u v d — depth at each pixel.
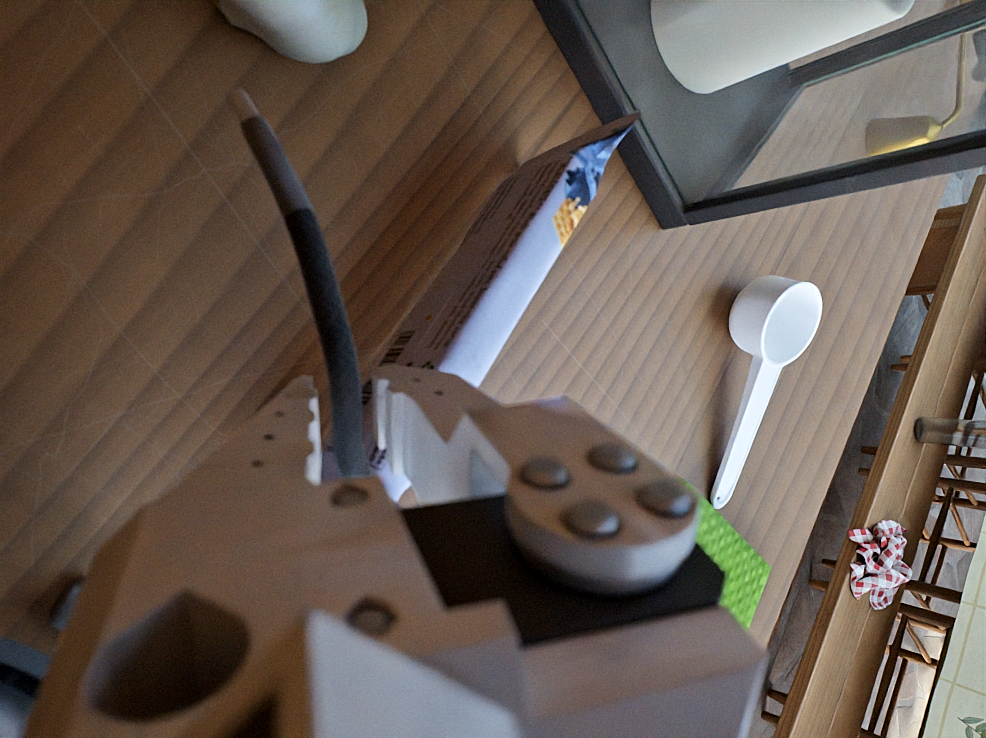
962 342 1.738
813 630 1.343
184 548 0.065
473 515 0.080
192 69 0.183
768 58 0.259
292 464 0.095
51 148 0.164
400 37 0.222
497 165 0.248
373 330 0.218
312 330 0.205
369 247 0.216
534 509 0.069
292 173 0.127
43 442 0.164
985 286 1.835
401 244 0.224
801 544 0.390
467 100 0.239
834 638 1.340
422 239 0.229
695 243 0.322
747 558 0.344
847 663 1.377
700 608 0.068
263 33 0.176
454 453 0.097
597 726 0.055
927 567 1.982
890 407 2.499
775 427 0.370
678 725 0.057
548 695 0.057
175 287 0.181
